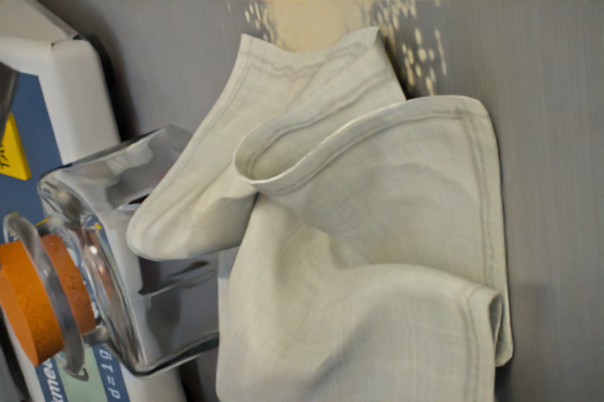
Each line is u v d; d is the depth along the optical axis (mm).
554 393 275
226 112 343
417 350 293
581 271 247
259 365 299
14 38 469
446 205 283
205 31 384
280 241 307
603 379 255
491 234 271
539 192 250
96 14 484
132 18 445
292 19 322
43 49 458
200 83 406
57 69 455
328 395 305
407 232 300
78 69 459
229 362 309
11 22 483
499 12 238
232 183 293
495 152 256
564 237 248
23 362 586
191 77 412
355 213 285
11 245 392
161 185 347
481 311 272
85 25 504
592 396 261
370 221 291
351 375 300
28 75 463
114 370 535
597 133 225
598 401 260
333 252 322
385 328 292
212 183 299
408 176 280
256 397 309
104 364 537
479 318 273
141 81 464
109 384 543
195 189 323
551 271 257
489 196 266
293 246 312
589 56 219
